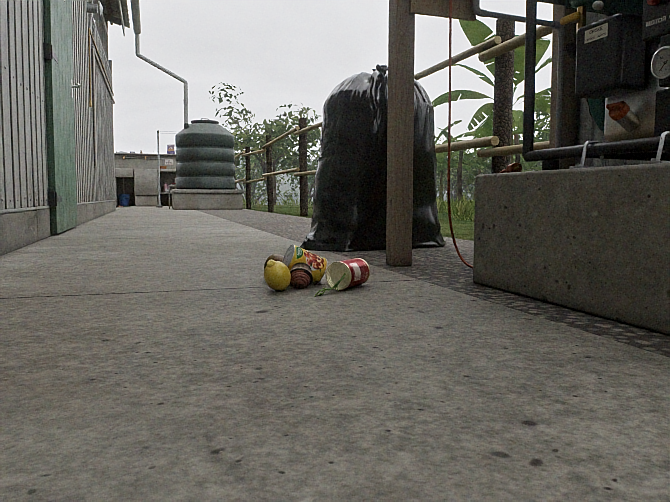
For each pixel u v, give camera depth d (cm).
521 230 136.6
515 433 57.4
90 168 570.3
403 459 51.7
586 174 115.4
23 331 99.2
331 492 45.8
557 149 132.3
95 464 50.1
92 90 604.5
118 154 1362.3
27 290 142.5
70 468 49.2
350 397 67.8
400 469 49.7
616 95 127.7
